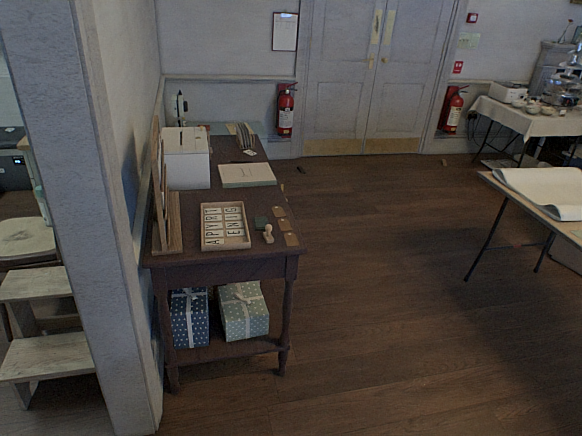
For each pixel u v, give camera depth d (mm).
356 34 3713
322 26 3599
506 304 2501
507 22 3997
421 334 2240
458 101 4115
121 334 1335
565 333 2320
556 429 1800
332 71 3838
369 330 2239
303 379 1939
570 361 2143
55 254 1802
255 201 1795
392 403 1861
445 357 2113
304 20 3511
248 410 1782
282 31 3519
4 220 1982
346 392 1895
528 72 4360
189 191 1830
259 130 3657
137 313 1359
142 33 2217
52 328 1898
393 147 4451
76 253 1137
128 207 1422
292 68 3728
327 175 3911
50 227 1957
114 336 1332
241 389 1869
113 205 1105
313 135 4143
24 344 1697
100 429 1658
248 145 2288
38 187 1870
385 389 1923
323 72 3823
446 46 3976
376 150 4418
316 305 2379
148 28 2587
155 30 3166
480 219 3391
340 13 3582
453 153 4656
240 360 2007
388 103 4161
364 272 2675
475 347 2185
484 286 2637
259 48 3565
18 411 1694
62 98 920
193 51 3448
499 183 2243
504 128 4680
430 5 3734
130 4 1793
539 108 3602
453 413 1838
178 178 1800
